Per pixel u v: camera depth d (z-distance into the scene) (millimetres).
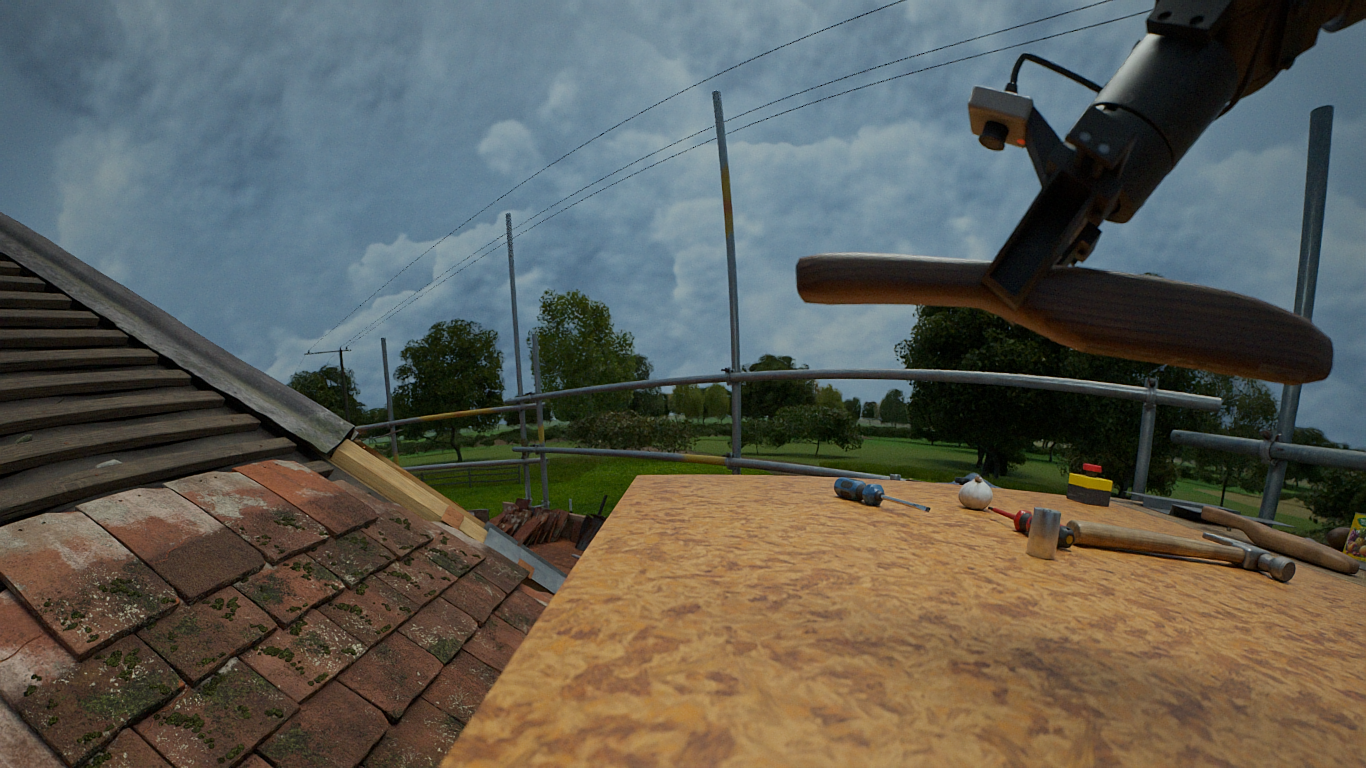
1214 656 190
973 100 163
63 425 635
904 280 230
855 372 1983
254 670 570
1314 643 179
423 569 972
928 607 295
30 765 320
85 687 396
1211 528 681
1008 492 832
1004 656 226
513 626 1042
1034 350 27420
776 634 273
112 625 453
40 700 353
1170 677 180
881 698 203
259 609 629
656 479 961
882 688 211
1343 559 364
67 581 448
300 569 742
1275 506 729
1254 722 132
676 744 188
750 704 210
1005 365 29848
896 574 361
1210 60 78
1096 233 168
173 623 525
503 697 229
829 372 2086
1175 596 284
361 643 719
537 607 1159
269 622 623
